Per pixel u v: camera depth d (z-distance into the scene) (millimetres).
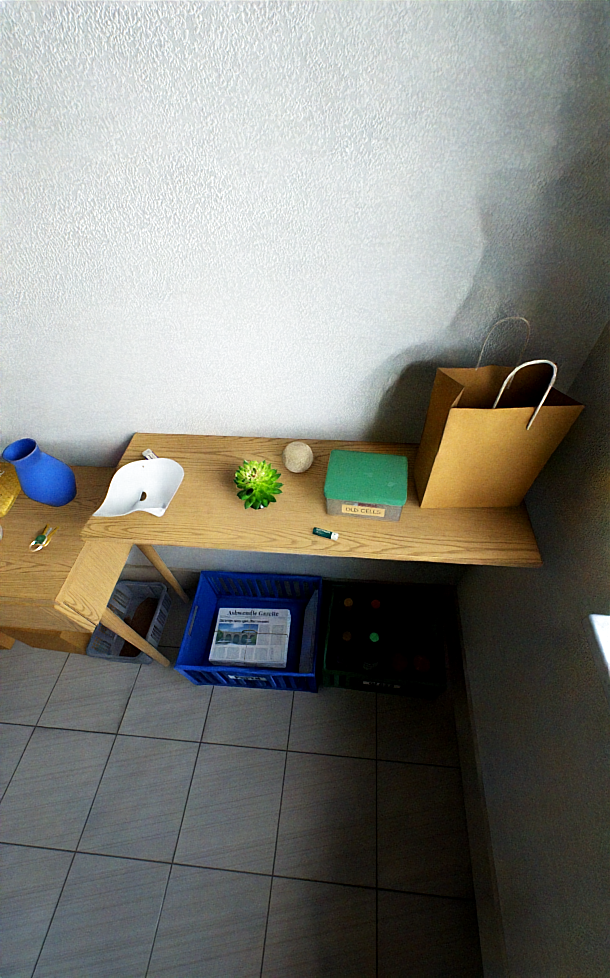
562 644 735
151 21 430
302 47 436
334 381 786
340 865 1131
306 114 479
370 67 444
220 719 1370
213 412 880
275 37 432
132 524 782
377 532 754
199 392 838
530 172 505
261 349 742
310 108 474
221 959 1026
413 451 885
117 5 423
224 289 658
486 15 408
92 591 955
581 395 712
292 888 1104
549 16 405
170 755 1308
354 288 639
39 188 564
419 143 491
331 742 1318
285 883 1111
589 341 677
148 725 1364
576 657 689
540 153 489
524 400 699
